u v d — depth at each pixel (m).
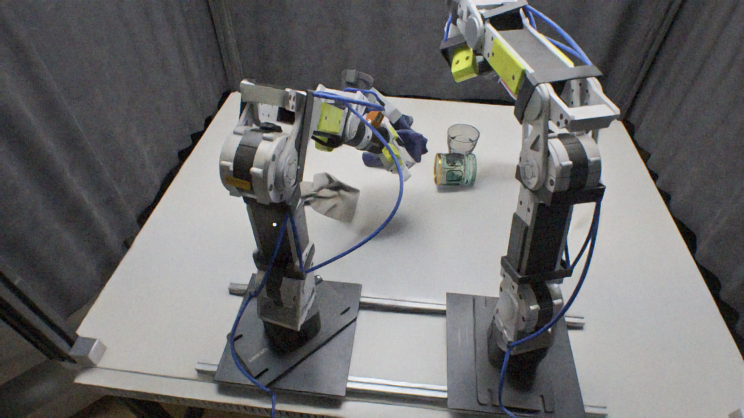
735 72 0.863
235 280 0.853
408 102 1.367
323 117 0.576
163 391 0.719
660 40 1.124
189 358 0.758
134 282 0.869
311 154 1.172
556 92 0.539
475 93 1.379
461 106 1.356
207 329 0.799
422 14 1.208
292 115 0.617
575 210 1.036
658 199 1.069
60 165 0.728
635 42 1.198
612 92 1.317
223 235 0.962
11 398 1.407
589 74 0.489
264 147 0.471
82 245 0.823
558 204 0.506
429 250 0.942
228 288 0.843
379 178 1.106
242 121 0.509
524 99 0.501
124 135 0.911
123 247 1.345
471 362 0.735
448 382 0.710
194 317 0.816
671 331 0.809
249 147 0.474
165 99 1.064
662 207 1.049
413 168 1.137
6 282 0.601
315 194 1.029
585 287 0.879
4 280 0.597
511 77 0.533
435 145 1.209
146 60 0.977
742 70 0.851
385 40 1.275
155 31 1.002
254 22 1.277
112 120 0.864
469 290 0.870
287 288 0.630
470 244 0.956
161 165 1.079
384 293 0.862
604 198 1.068
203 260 0.912
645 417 0.697
